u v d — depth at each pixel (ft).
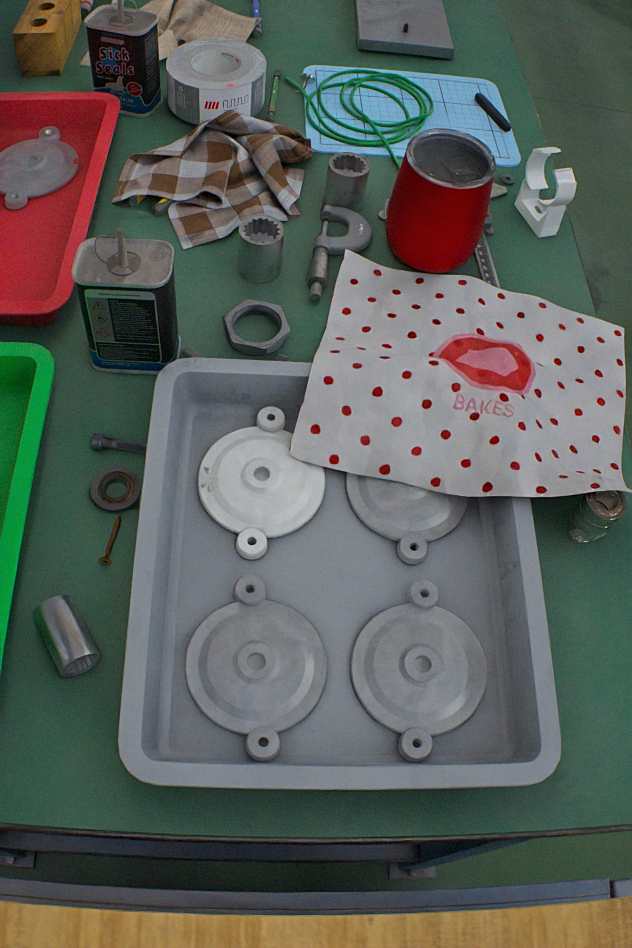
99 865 3.815
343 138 2.711
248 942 1.234
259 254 2.248
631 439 5.475
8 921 1.206
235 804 1.621
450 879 3.938
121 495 1.960
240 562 1.891
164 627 1.772
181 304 2.284
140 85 2.605
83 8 3.034
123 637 1.782
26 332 2.187
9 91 2.765
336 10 3.238
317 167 2.649
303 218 2.510
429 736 1.693
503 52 3.189
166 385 1.977
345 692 1.757
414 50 3.040
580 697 1.804
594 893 1.696
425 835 1.622
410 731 1.695
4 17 3.051
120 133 2.666
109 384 2.122
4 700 1.679
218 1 3.204
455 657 1.788
